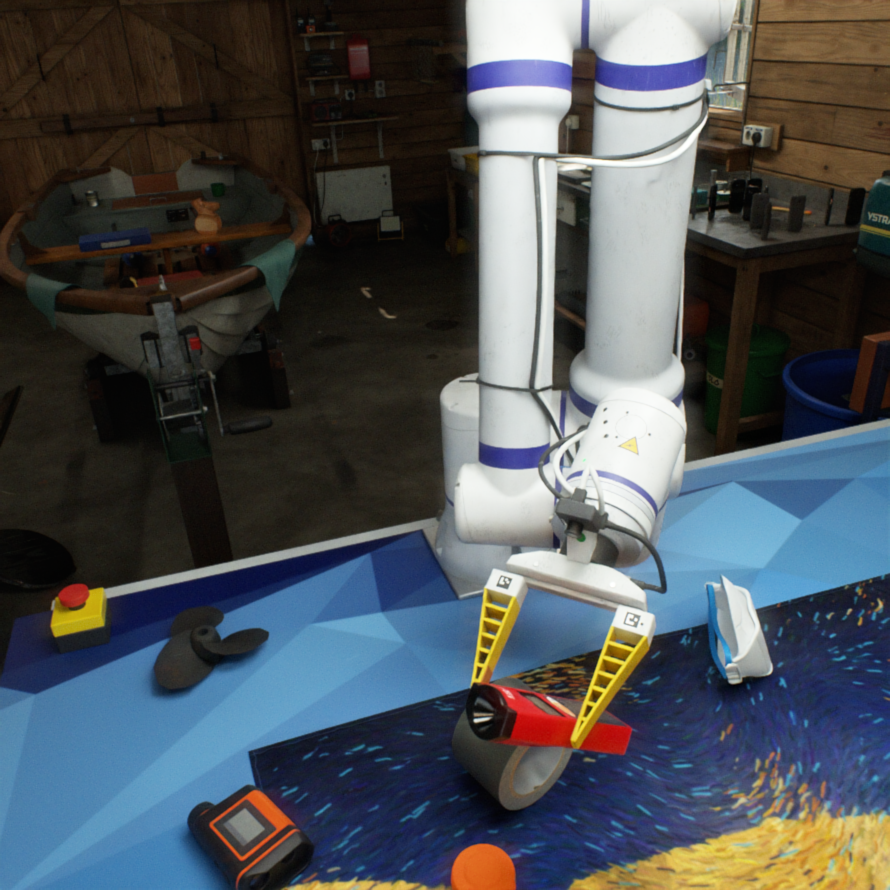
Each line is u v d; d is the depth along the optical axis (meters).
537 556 0.796
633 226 0.929
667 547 1.321
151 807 0.927
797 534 1.335
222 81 6.081
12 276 2.917
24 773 0.979
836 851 0.838
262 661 1.131
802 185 3.227
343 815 0.904
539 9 0.798
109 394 3.745
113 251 4.195
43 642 1.189
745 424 3.132
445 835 0.876
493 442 0.933
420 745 0.986
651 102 0.841
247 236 4.381
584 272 4.616
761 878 0.816
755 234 2.900
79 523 3.051
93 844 0.889
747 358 2.983
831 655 1.086
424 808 0.907
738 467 1.535
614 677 0.711
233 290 2.637
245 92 6.164
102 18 5.648
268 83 6.165
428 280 5.623
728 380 3.022
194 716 1.047
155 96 5.981
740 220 3.093
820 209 3.161
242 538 2.908
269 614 1.220
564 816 0.889
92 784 0.960
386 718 1.026
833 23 2.954
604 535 0.788
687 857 0.837
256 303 2.949
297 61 6.057
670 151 0.875
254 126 6.287
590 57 4.595
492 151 0.854
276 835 0.837
